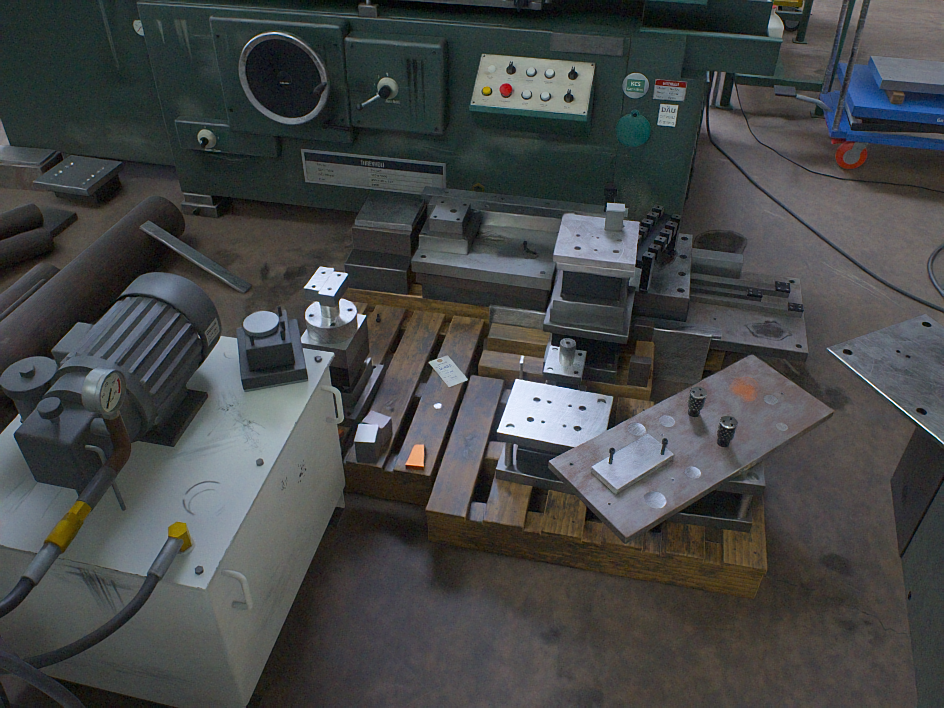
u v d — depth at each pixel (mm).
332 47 2580
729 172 3492
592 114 2617
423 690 1709
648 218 2401
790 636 1805
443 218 2461
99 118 3260
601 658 1766
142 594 1264
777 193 3352
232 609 1455
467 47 2569
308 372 1725
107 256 2678
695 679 1728
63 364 1438
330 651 1777
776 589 1899
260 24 2584
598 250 2048
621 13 2608
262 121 2800
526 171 2792
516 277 2403
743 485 1773
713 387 1972
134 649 1533
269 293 2802
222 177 3078
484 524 1901
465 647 1786
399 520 2055
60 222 3108
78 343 1472
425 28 2560
